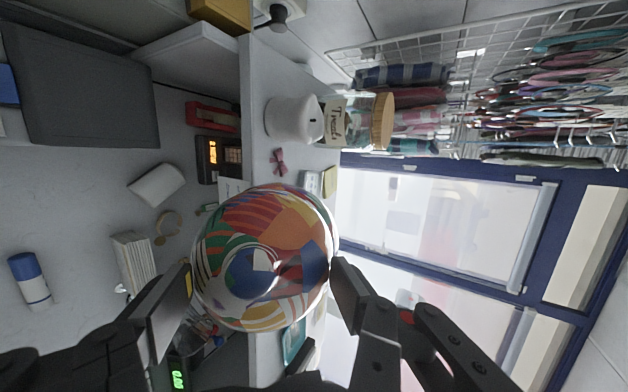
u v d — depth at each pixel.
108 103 0.279
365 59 0.601
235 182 0.336
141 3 0.229
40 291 0.316
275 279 0.084
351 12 0.449
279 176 0.370
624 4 0.368
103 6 0.238
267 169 0.340
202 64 0.330
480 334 2.656
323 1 0.422
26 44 0.218
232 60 0.307
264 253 0.083
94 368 0.050
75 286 0.366
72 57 0.246
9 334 0.312
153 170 0.408
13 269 0.294
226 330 0.704
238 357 0.662
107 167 0.374
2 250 0.294
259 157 0.320
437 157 1.686
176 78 0.411
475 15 0.430
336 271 0.112
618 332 1.223
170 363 0.497
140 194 0.380
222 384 0.584
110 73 0.276
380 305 0.078
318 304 0.644
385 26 0.490
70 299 0.363
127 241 0.370
